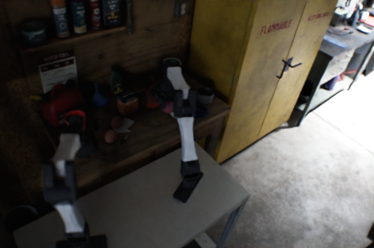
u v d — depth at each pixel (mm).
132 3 1528
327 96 3265
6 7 1139
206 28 1846
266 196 2328
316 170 2603
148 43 1775
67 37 1289
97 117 1555
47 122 1482
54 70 1461
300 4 1744
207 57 1948
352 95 3701
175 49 1961
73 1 1226
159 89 1485
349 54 2807
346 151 2845
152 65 1911
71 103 1433
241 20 1594
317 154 2766
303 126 3074
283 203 2290
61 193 789
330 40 2719
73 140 932
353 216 2250
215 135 1869
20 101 1463
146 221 1180
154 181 1340
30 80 1402
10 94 1403
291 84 2425
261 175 2493
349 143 2946
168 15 1742
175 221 1196
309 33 2076
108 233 1119
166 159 1450
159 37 1803
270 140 2847
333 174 2586
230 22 1664
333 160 2726
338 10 3039
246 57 1699
